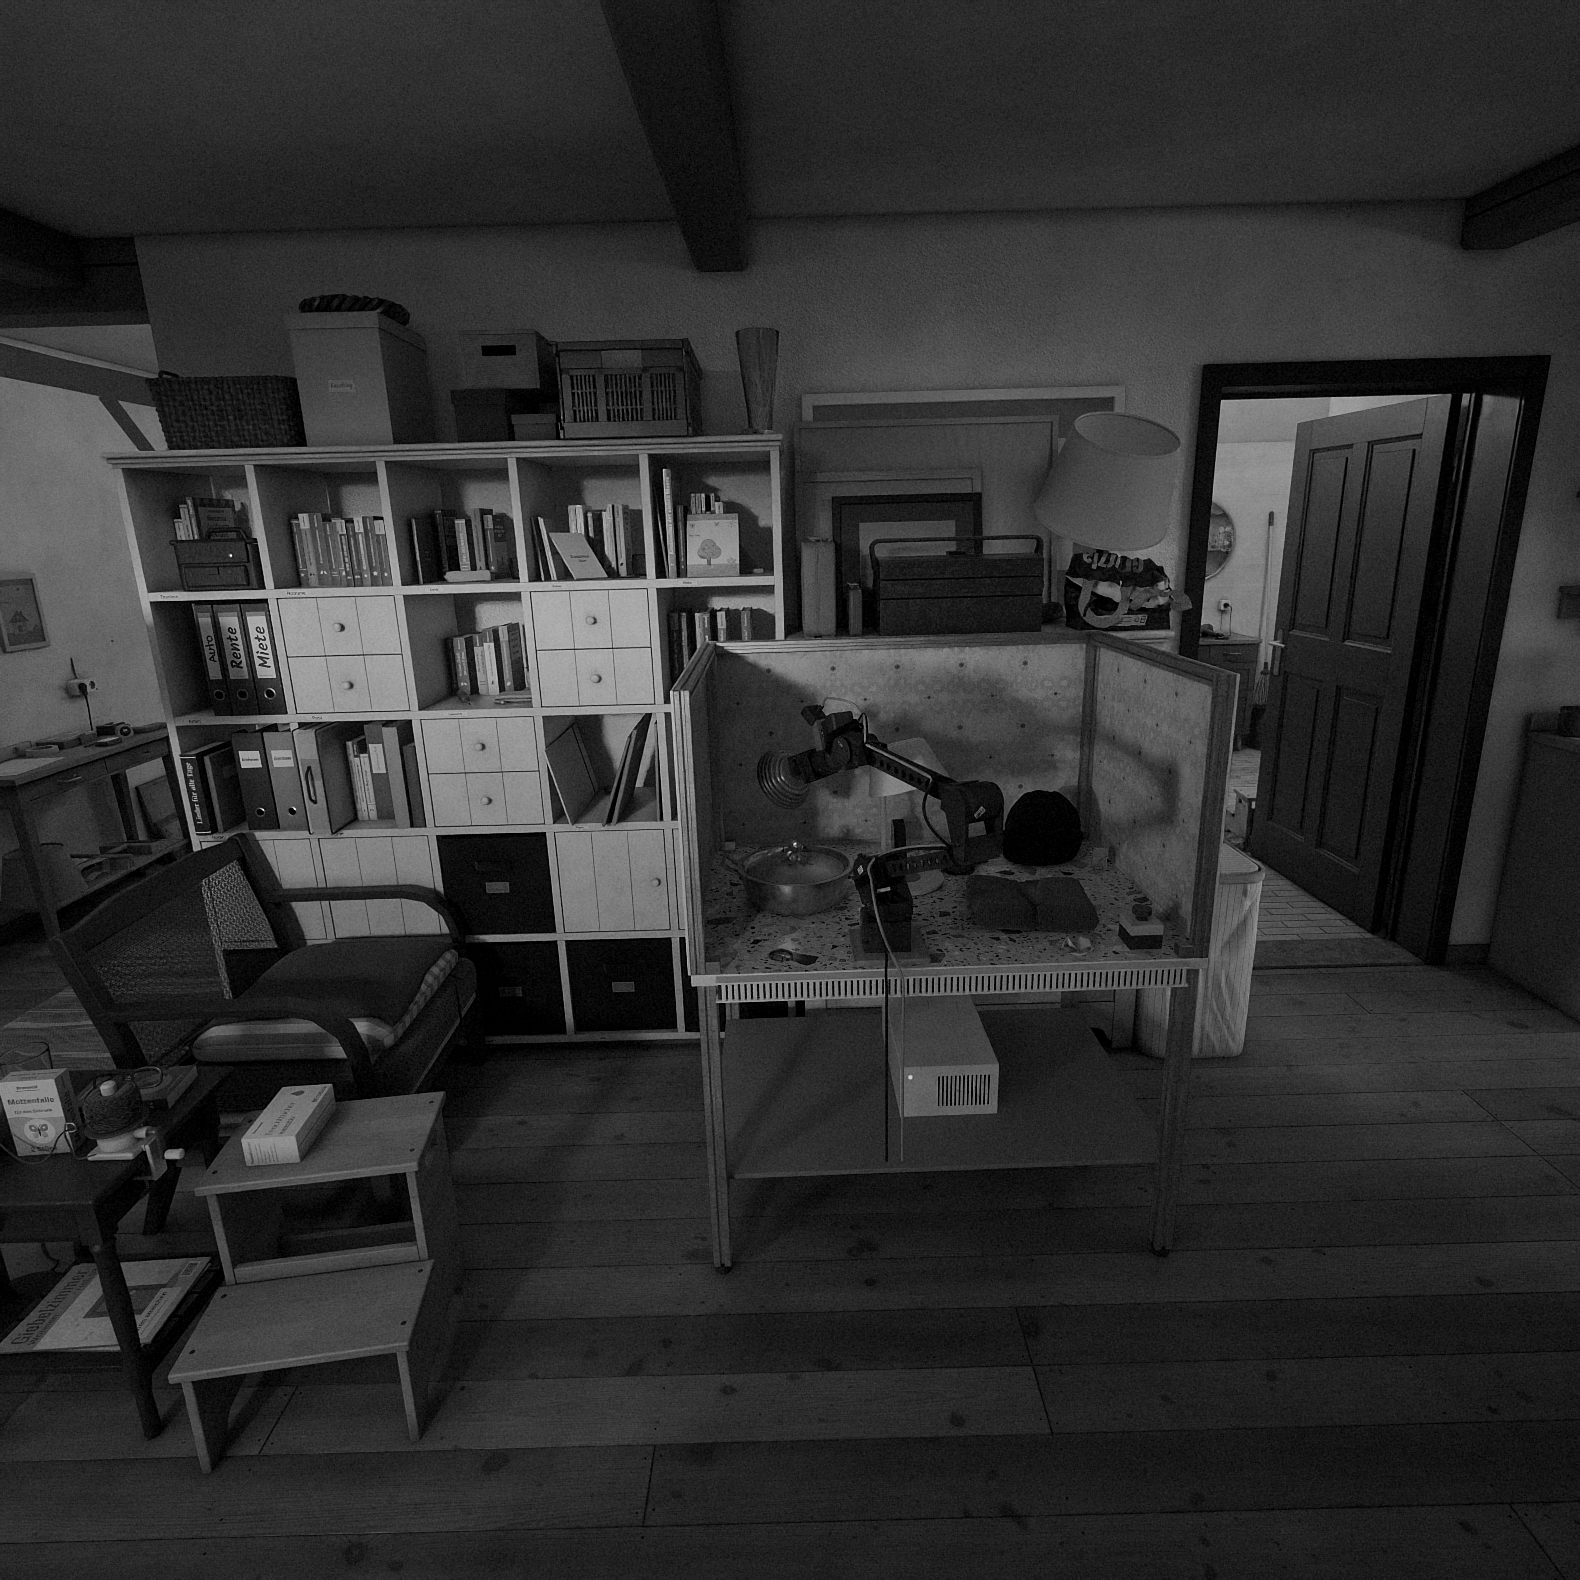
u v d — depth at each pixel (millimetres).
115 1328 1630
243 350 2796
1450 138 2263
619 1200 2282
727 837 2571
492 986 2891
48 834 4118
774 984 1817
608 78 1851
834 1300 1969
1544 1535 1482
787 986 1818
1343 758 3748
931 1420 1700
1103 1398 1733
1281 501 6393
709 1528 1526
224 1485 1617
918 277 2756
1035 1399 1735
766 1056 2473
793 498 2921
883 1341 1867
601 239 2723
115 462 2454
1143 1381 1765
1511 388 2890
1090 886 2234
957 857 1573
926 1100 2193
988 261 2746
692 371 2546
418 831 2745
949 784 1596
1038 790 2417
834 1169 2030
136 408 4748
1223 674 1705
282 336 2787
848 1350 1849
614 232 2718
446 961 2584
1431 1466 1594
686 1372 1810
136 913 2234
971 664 2458
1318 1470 1592
